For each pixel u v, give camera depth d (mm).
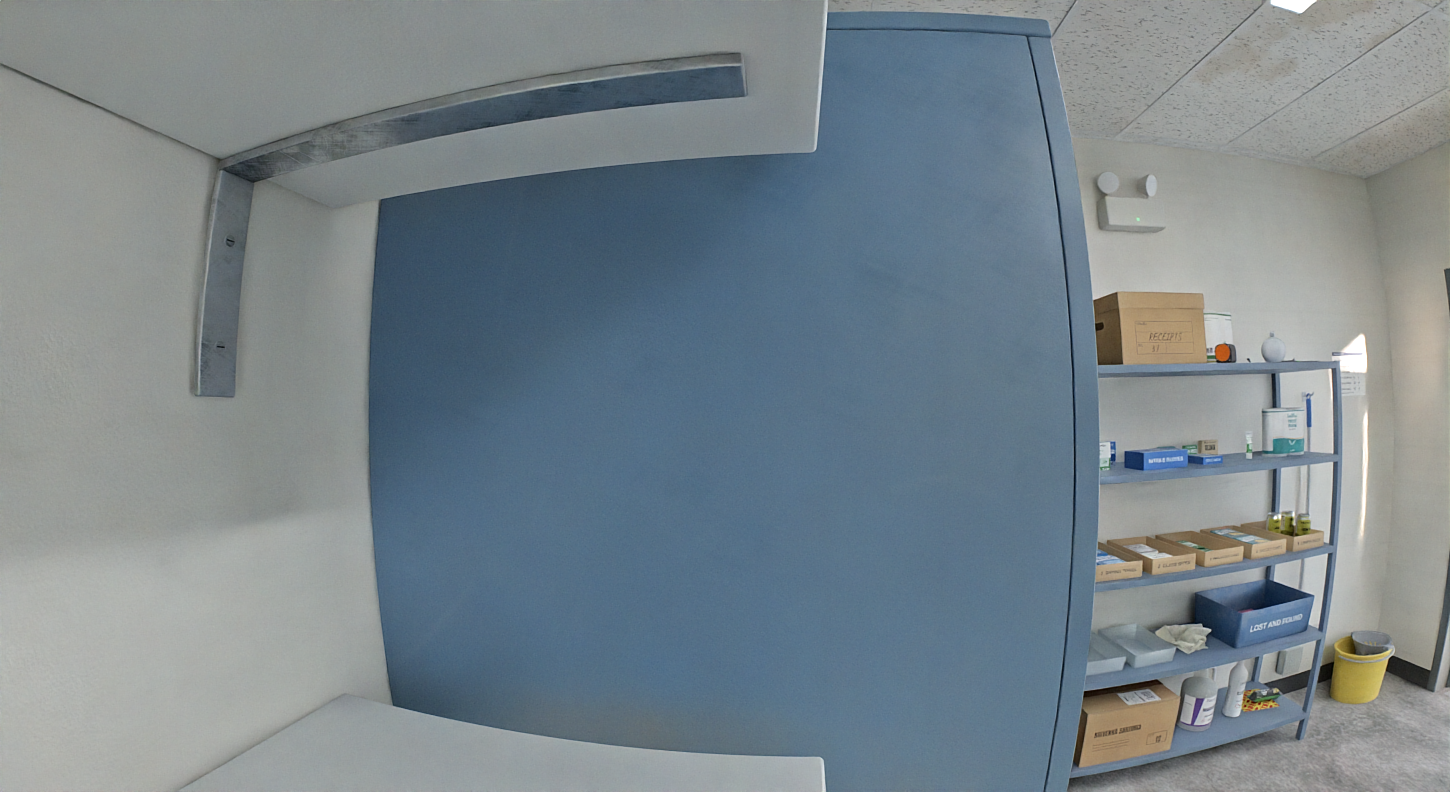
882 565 304
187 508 203
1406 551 1680
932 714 295
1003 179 307
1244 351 1993
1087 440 296
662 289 326
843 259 315
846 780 298
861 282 313
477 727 275
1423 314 1631
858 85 319
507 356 334
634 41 179
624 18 165
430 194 347
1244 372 1810
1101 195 2106
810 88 212
